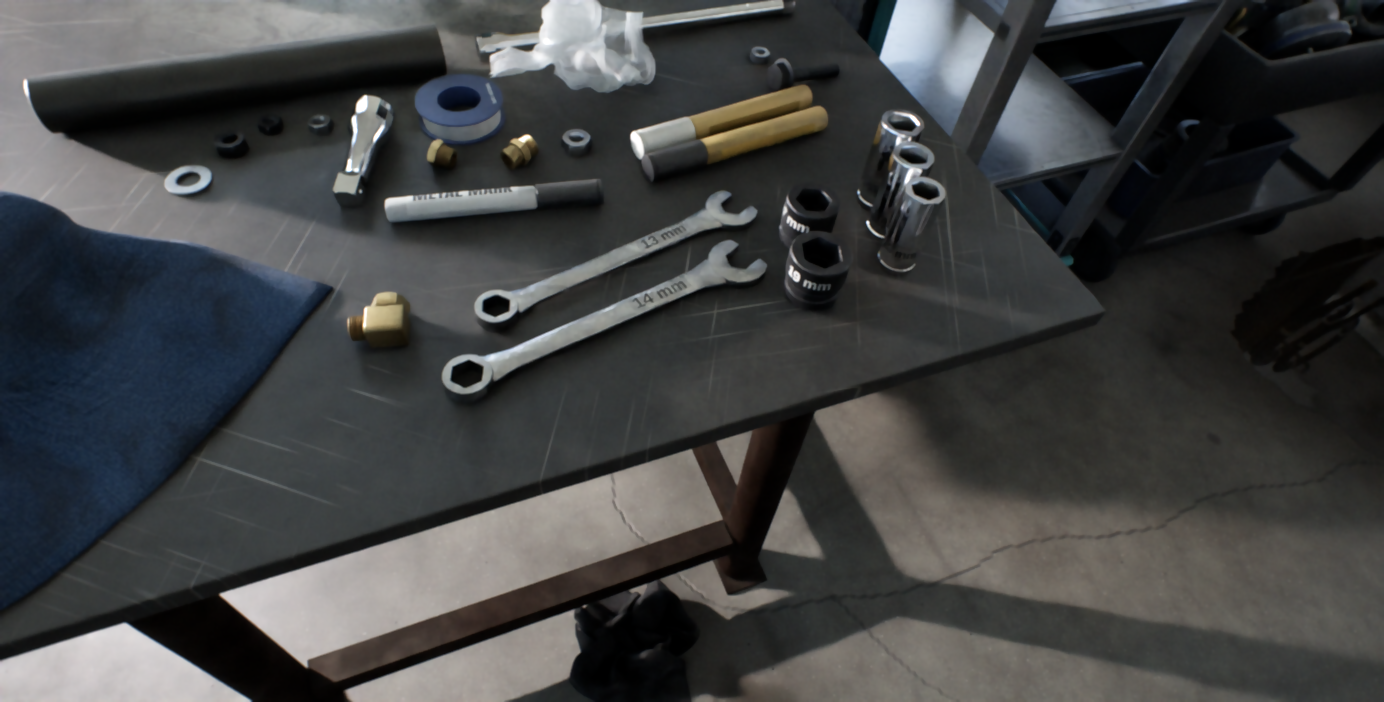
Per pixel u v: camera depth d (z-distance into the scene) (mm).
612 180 478
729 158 494
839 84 558
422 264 425
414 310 406
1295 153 1672
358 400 371
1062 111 1304
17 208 381
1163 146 1593
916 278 448
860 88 557
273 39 538
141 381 354
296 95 494
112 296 382
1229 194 1608
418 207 435
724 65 561
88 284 384
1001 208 490
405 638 962
